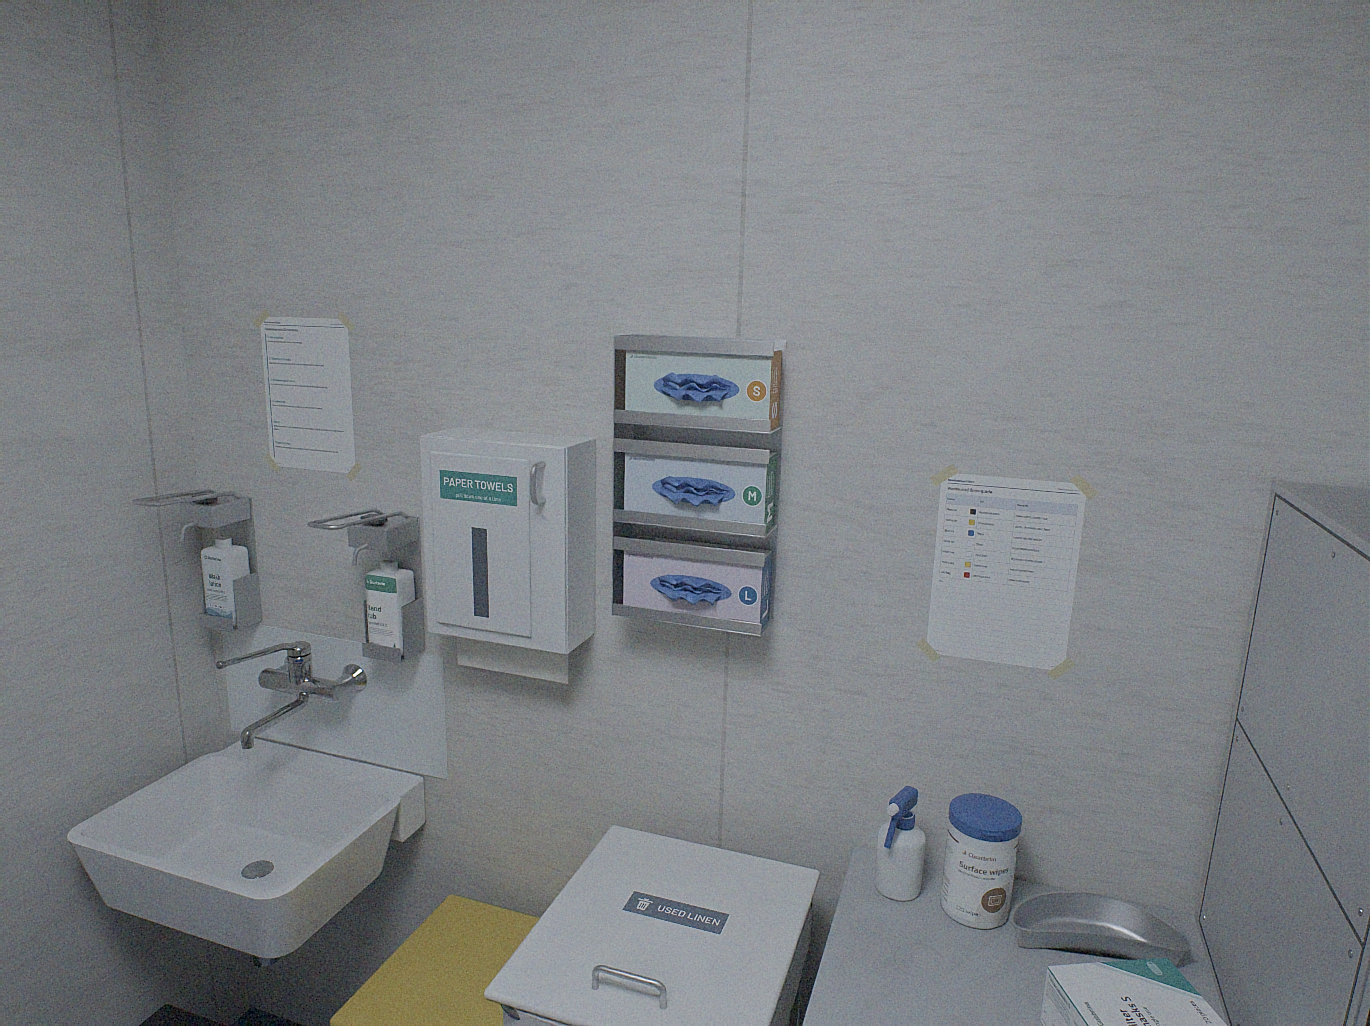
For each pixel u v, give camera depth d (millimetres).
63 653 1653
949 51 1275
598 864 1515
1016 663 1418
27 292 1528
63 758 1671
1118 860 1429
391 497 1746
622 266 1499
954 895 1370
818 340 1419
